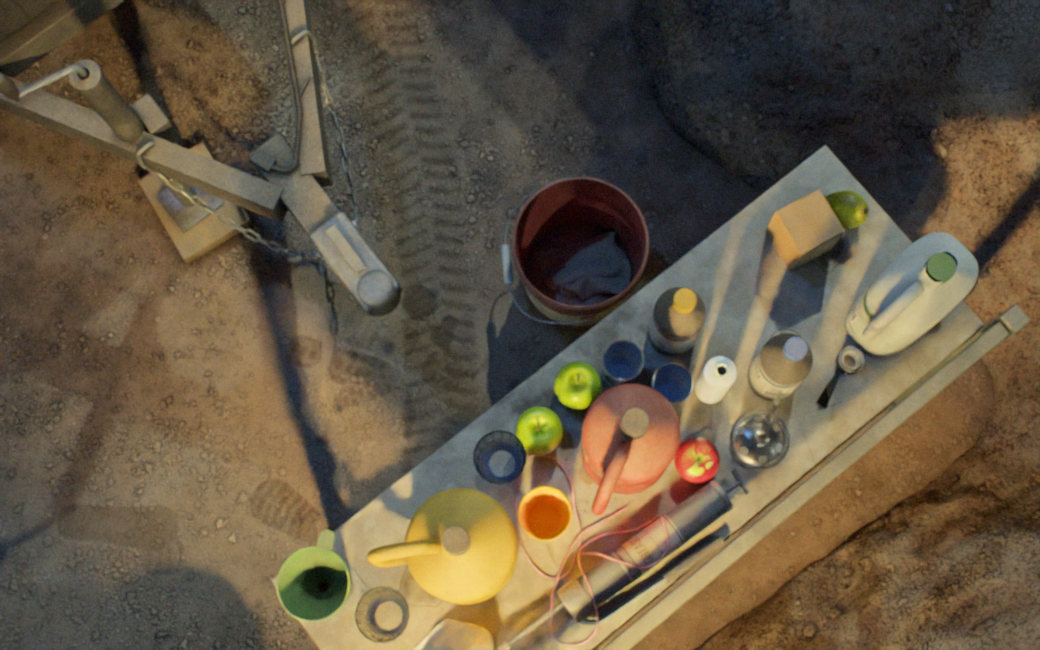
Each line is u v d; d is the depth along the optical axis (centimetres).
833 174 228.6
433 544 194.8
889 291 201.0
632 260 305.4
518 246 291.9
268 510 300.1
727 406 219.8
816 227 215.0
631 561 208.7
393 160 318.6
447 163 318.1
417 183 317.1
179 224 311.3
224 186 265.5
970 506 282.4
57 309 312.3
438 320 309.1
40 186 319.5
